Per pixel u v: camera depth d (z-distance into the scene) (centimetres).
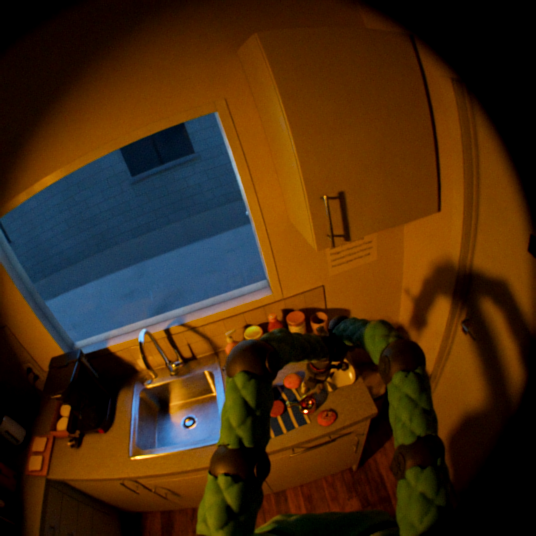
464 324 97.2
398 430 38.5
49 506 104.3
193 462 105.2
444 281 99.9
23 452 127.2
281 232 120.2
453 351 110.1
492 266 70.9
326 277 134.6
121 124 90.2
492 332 76.5
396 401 41.8
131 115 88.8
